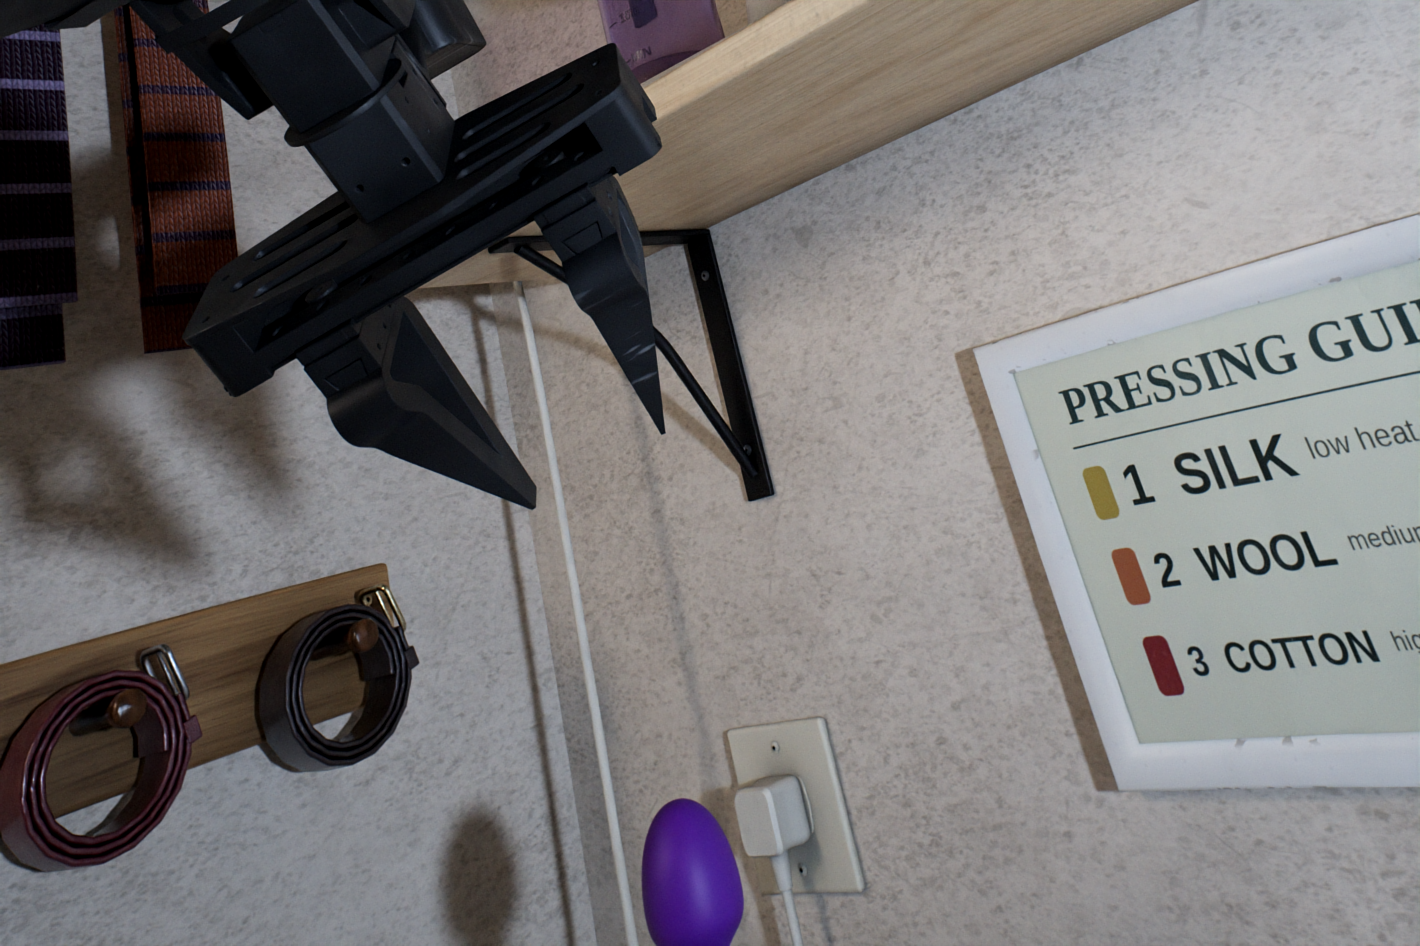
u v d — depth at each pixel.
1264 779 0.643
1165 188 0.711
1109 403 0.712
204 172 0.910
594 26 1.054
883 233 0.836
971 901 0.761
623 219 0.439
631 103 0.395
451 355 1.068
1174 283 0.703
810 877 0.829
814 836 0.829
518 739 0.978
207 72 0.389
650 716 0.942
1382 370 0.624
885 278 0.832
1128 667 0.696
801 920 0.839
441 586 0.984
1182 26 0.712
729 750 0.890
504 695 0.983
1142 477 0.697
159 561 0.870
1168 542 0.685
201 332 0.400
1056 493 0.729
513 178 0.423
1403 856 0.619
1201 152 0.699
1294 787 0.636
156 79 0.916
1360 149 0.647
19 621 0.811
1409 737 0.608
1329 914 0.638
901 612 0.805
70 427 0.868
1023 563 0.751
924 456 0.802
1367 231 0.627
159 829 0.816
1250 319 0.665
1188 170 0.703
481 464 0.428
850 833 0.814
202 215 0.896
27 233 0.821
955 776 0.772
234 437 0.930
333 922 0.857
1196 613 0.674
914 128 0.815
